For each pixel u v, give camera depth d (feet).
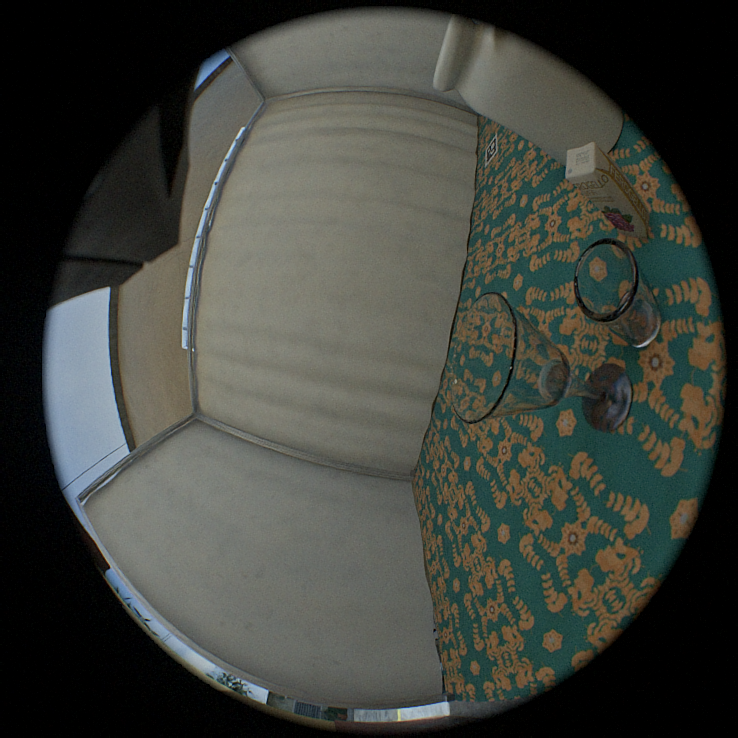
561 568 0.318
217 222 1.758
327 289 2.036
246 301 2.049
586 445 0.440
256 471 1.945
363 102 1.367
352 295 2.061
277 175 1.629
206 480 1.478
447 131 1.484
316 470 2.330
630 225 0.190
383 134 1.527
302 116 1.379
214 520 1.149
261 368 2.245
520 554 0.536
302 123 1.422
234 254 1.892
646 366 0.245
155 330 2.154
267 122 1.343
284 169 1.616
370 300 2.081
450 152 1.571
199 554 0.769
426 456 2.157
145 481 0.943
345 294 2.058
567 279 0.603
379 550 1.448
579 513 0.368
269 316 2.082
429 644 0.622
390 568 1.299
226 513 1.288
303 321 2.101
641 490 0.176
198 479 1.431
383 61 0.698
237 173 1.570
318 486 2.076
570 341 0.594
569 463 0.494
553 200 0.601
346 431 2.378
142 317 2.077
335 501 1.904
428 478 1.924
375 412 2.296
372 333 2.133
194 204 1.722
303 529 1.467
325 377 2.241
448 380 1.985
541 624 0.220
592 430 0.430
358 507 1.895
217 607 0.477
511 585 0.479
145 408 2.497
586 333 0.509
